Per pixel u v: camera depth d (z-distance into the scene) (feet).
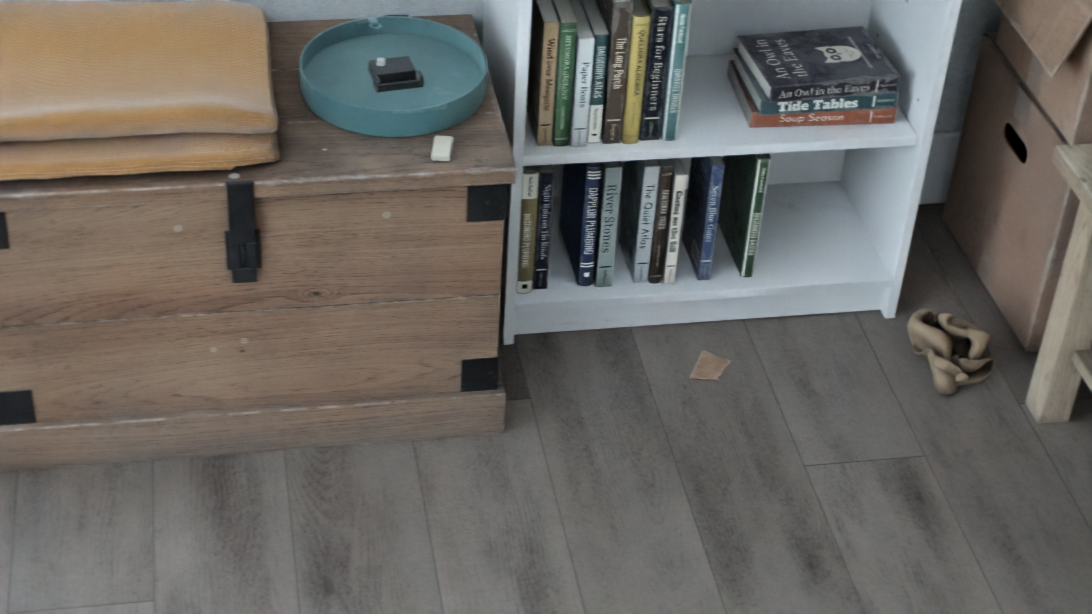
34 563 7.793
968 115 9.741
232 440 8.340
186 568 7.817
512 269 8.853
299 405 8.316
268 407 8.294
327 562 7.889
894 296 9.382
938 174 10.199
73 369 7.991
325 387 8.298
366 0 8.988
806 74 8.728
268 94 7.792
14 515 8.013
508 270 8.852
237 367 8.141
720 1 9.200
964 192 9.881
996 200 9.490
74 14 7.976
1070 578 8.043
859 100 8.802
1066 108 8.627
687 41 8.393
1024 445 8.732
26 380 7.983
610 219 8.892
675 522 8.195
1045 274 8.998
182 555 7.876
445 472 8.375
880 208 9.424
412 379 8.358
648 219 8.949
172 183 7.493
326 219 7.746
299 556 7.908
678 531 8.151
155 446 8.283
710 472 8.468
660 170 8.794
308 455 8.418
